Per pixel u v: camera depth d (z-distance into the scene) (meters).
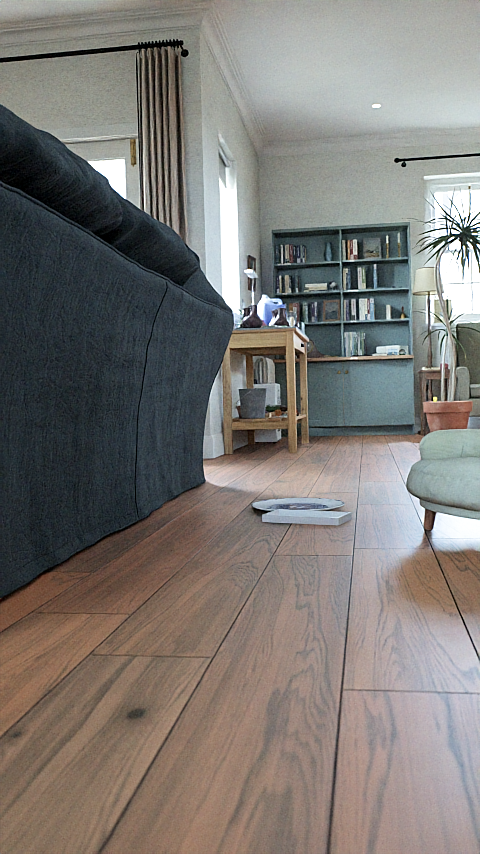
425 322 7.810
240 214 6.744
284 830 0.720
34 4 5.014
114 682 1.111
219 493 3.288
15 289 1.510
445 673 1.111
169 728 0.950
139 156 5.167
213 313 3.226
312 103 6.835
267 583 1.677
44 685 1.106
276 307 6.072
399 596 1.540
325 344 7.935
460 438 2.290
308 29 5.455
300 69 6.118
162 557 1.983
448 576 1.697
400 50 5.828
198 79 5.188
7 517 1.629
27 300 1.572
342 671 1.131
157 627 1.374
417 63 6.065
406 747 0.882
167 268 2.554
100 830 0.728
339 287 7.895
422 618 1.386
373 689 1.058
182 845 0.700
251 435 6.709
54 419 1.843
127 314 2.219
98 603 1.548
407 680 1.088
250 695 1.049
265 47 5.717
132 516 2.459
